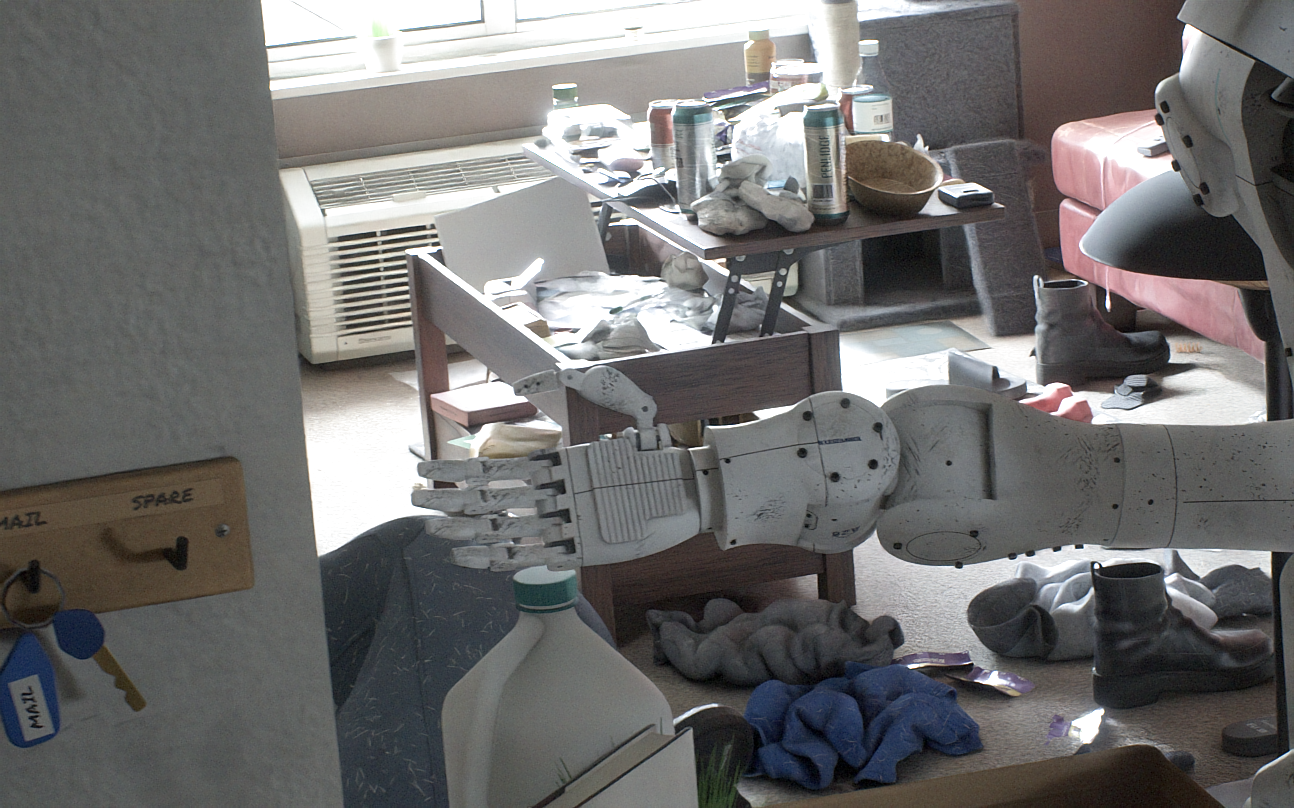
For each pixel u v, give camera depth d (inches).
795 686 213.86
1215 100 86.77
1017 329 299.19
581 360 225.84
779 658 217.56
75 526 59.90
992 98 308.92
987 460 92.46
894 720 204.46
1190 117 90.24
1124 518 92.44
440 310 255.66
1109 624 210.60
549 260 260.26
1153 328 298.02
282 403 61.06
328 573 194.66
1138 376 277.84
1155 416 272.08
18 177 58.94
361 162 306.44
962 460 91.96
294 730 62.36
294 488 61.44
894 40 305.66
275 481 61.31
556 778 98.05
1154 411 273.45
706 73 316.85
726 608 226.12
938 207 230.98
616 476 91.99
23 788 61.17
